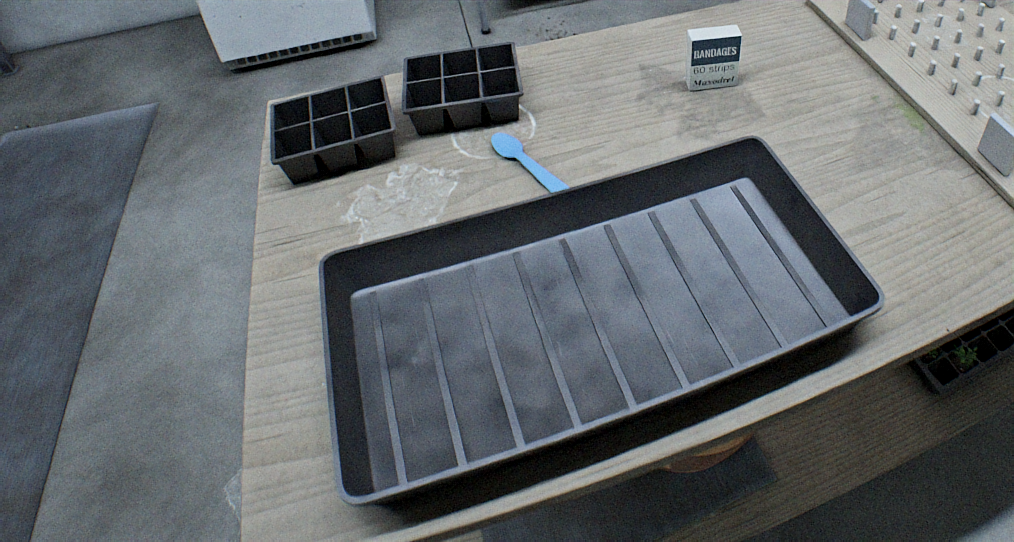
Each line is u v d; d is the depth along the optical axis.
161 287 1.559
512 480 0.563
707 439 0.601
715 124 0.974
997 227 0.810
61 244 1.636
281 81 2.285
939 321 0.702
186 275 1.597
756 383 0.649
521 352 0.672
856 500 1.208
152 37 2.498
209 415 1.298
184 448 1.232
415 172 0.885
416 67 1.007
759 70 1.078
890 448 1.118
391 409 0.609
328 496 0.538
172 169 1.909
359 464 0.544
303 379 0.632
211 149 1.990
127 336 1.435
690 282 0.748
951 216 0.828
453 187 0.866
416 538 0.515
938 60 1.076
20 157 1.903
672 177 0.838
